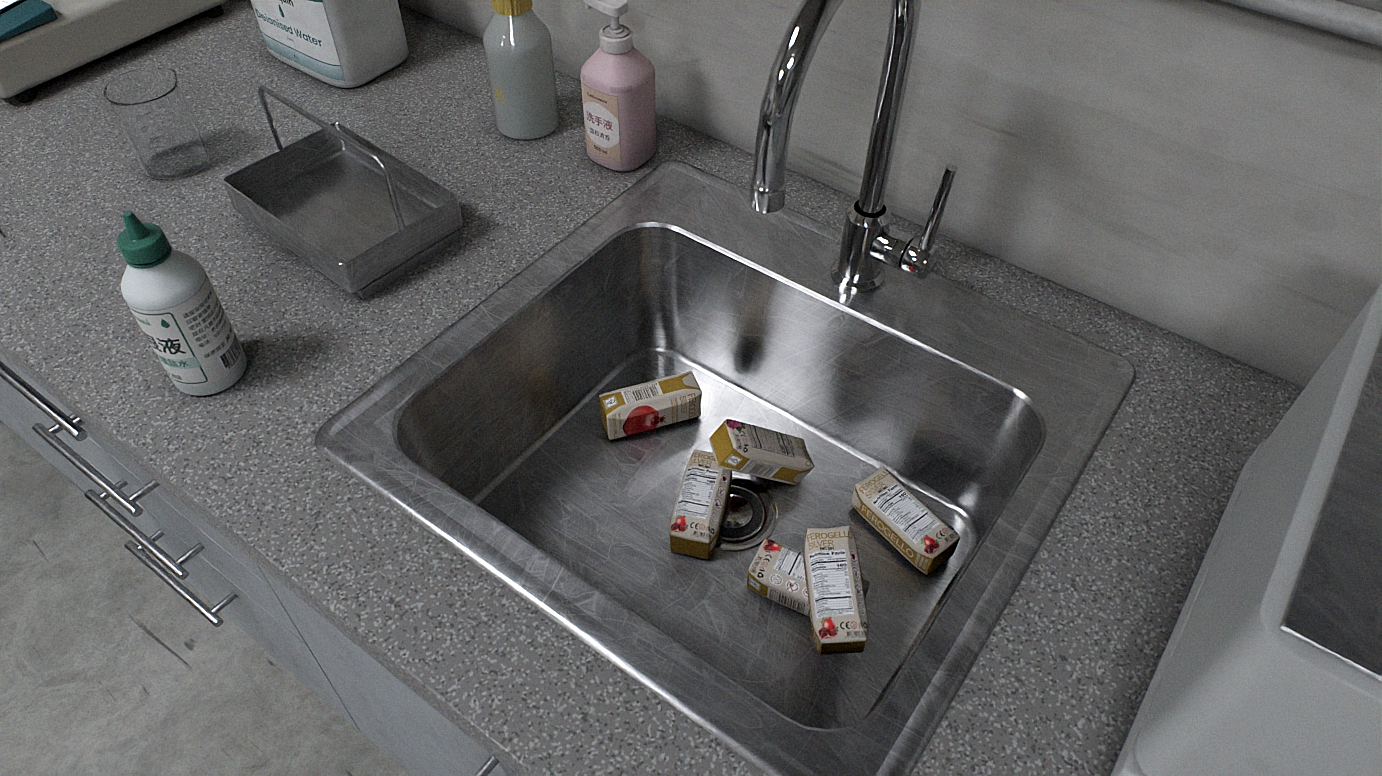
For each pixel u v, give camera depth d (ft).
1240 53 2.382
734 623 2.896
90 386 2.754
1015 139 2.892
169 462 2.577
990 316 2.989
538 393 3.238
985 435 2.950
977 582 2.358
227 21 4.171
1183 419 2.729
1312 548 1.569
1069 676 2.206
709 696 2.153
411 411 2.748
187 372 2.648
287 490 2.522
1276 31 2.307
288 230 2.997
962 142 3.008
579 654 2.225
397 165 3.263
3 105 3.711
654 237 3.311
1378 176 2.365
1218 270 2.759
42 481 5.928
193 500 2.516
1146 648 2.255
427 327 2.933
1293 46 2.304
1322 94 2.329
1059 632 2.279
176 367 2.634
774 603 2.943
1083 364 2.857
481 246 3.191
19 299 2.990
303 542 2.416
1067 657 2.237
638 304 3.492
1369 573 1.539
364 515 2.473
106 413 2.688
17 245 3.161
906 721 2.121
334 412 2.702
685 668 2.197
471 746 2.986
